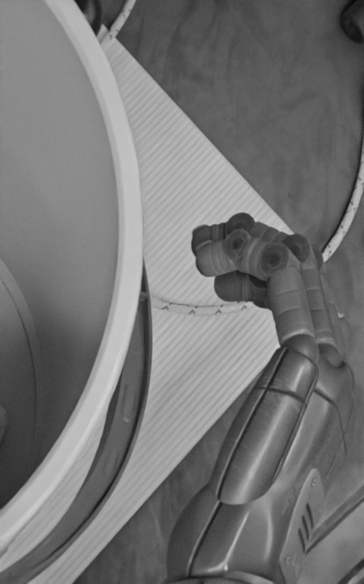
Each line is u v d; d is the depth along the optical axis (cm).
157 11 92.6
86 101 64.9
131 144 62.9
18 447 83.6
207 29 92.6
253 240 67.5
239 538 62.4
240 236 67.8
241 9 93.2
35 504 58.6
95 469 63.1
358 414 87.1
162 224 88.6
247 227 69.8
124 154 62.7
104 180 64.8
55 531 60.7
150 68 91.5
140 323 68.6
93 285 68.3
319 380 65.2
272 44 92.8
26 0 65.7
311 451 64.8
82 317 71.3
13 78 71.1
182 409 85.8
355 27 93.0
